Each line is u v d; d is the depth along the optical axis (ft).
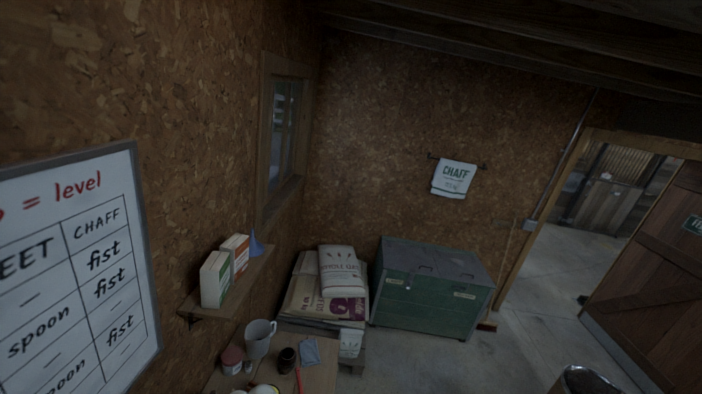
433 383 7.056
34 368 1.386
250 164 3.794
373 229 8.959
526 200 8.396
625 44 3.513
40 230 1.290
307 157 7.638
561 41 3.522
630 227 20.174
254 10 3.042
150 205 2.033
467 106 7.378
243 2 2.778
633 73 4.801
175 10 1.905
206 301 2.672
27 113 1.188
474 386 7.202
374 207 8.644
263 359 4.169
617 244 19.039
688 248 7.646
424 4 3.409
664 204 8.436
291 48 4.572
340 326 7.597
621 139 7.538
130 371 2.108
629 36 3.477
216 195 3.004
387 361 7.372
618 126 7.311
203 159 2.613
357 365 6.650
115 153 1.607
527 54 4.735
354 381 6.703
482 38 4.661
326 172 8.233
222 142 2.909
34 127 1.223
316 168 8.193
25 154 1.209
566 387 5.311
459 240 9.025
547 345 9.048
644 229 8.860
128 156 1.702
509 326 9.516
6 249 1.172
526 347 8.789
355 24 5.757
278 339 4.524
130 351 2.064
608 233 20.011
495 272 9.484
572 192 19.130
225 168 3.089
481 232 8.883
